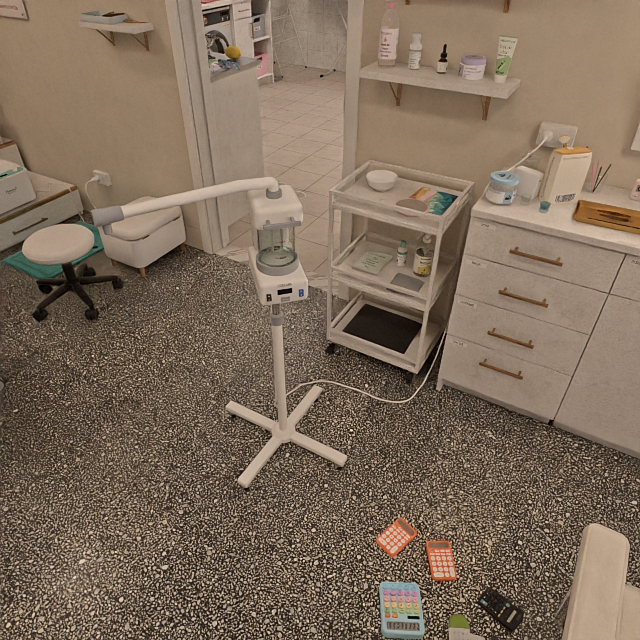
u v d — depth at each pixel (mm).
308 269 2949
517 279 1728
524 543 1686
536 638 1469
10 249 3125
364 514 1767
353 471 1901
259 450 1975
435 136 2016
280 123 4903
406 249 2149
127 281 2858
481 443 1999
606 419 1846
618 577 873
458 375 2089
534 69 1724
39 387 2233
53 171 3470
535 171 1669
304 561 1641
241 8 5146
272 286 1341
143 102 2710
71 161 3307
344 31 6130
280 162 4166
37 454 1962
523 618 1510
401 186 2040
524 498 1814
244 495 1825
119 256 2850
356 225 2439
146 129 2806
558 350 1794
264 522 1745
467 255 1776
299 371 2307
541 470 1903
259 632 1482
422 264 2083
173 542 1691
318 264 2990
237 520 1751
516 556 1653
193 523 1743
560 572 1613
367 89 2054
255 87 3134
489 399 2159
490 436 2025
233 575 1608
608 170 1774
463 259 1791
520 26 1678
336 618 1511
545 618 1510
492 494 1826
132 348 2428
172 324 2566
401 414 2112
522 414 2111
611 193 1748
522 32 1685
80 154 3220
